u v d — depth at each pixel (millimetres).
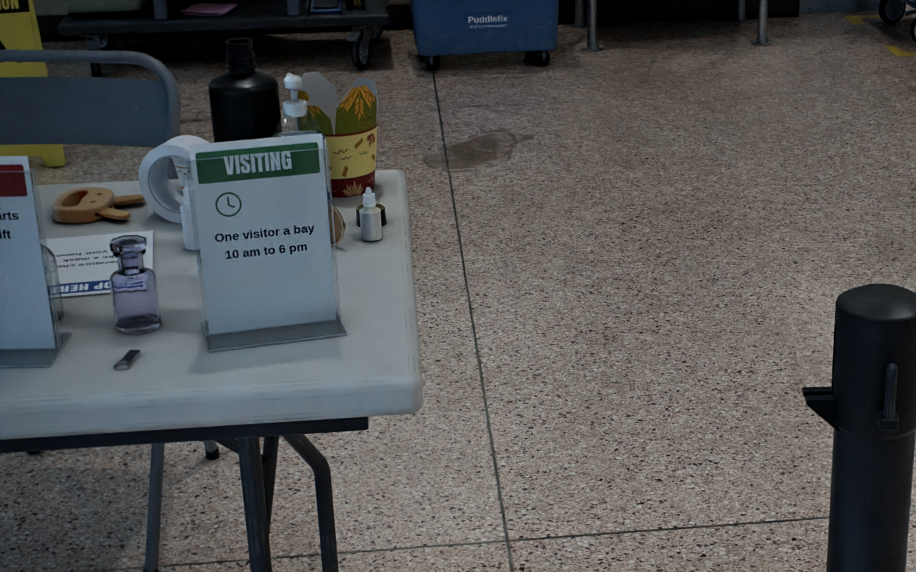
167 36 6512
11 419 1707
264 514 1960
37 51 2911
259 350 1823
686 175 4861
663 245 4311
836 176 4849
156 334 1865
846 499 1302
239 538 2929
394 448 3249
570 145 5145
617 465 3181
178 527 2966
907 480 1299
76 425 1720
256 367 1781
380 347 1830
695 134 5253
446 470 3164
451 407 3419
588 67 6056
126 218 2211
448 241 4343
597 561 2854
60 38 6458
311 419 1760
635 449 3243
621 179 4827
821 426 3334
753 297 3976
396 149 5110
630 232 4405
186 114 5484
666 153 5065
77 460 3205
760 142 5170
